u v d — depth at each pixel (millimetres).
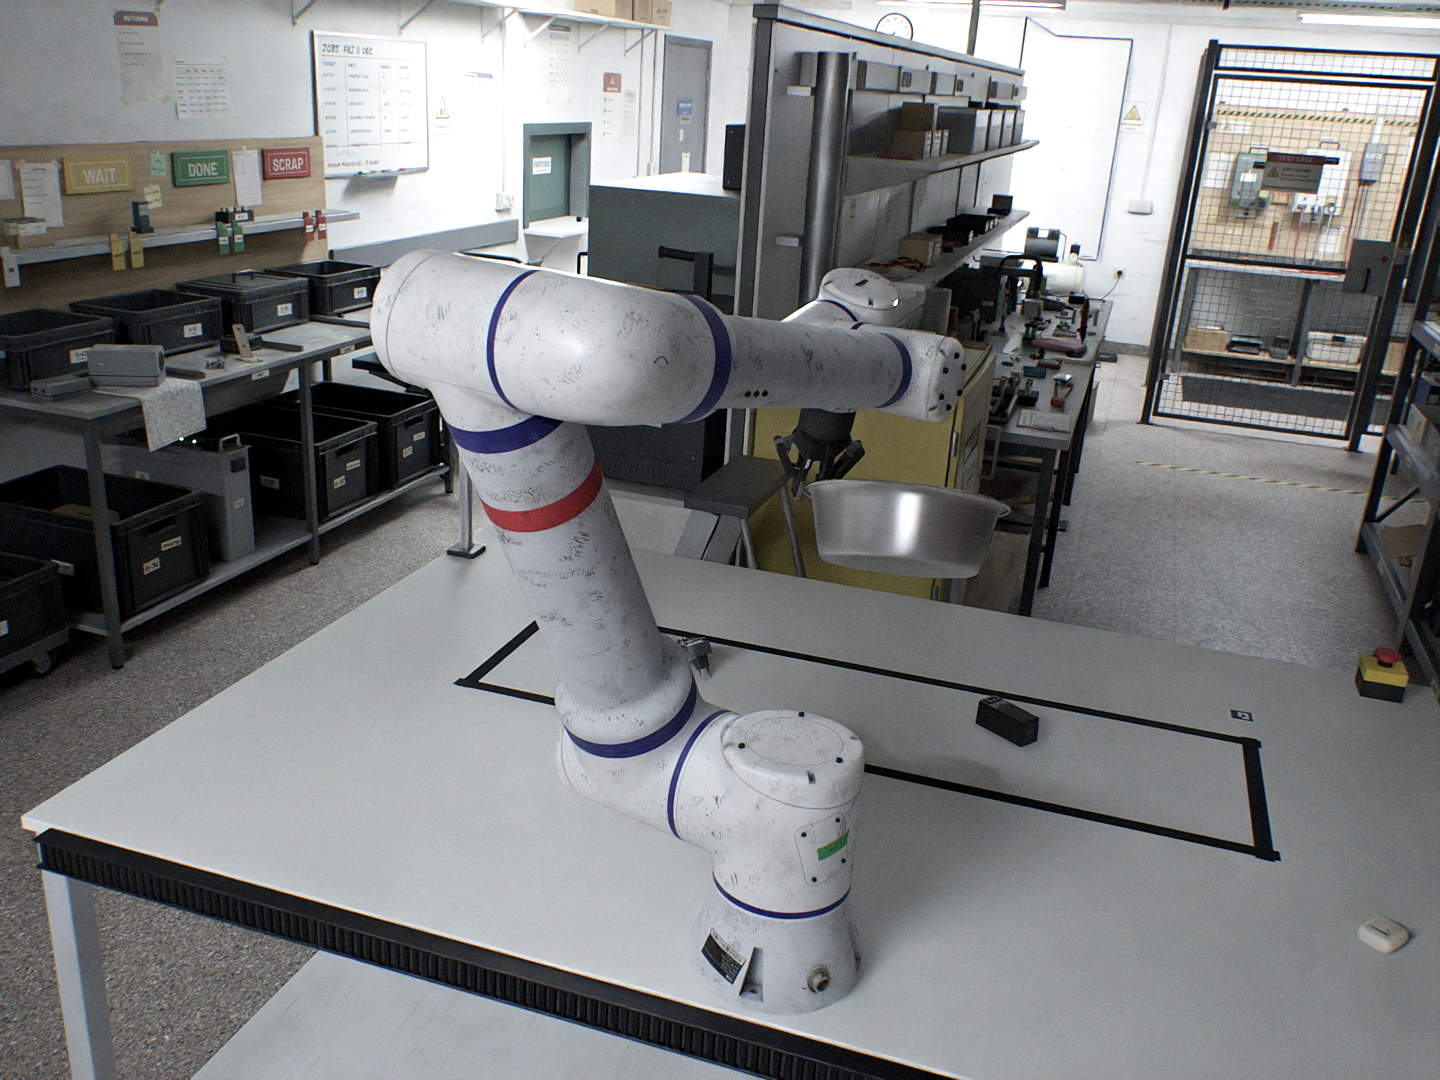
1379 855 1756
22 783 3290
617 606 1271
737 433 3196
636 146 8765
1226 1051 1372
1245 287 9483
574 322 971
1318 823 1826
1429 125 6815
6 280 3810
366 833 1662
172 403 3928
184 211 4701
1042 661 2298
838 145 3032
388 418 5180
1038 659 2305
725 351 1072
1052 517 4959
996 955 1502
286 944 2756
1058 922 1570
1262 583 5243
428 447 5537
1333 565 5507
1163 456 7065
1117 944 1535
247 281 4838
